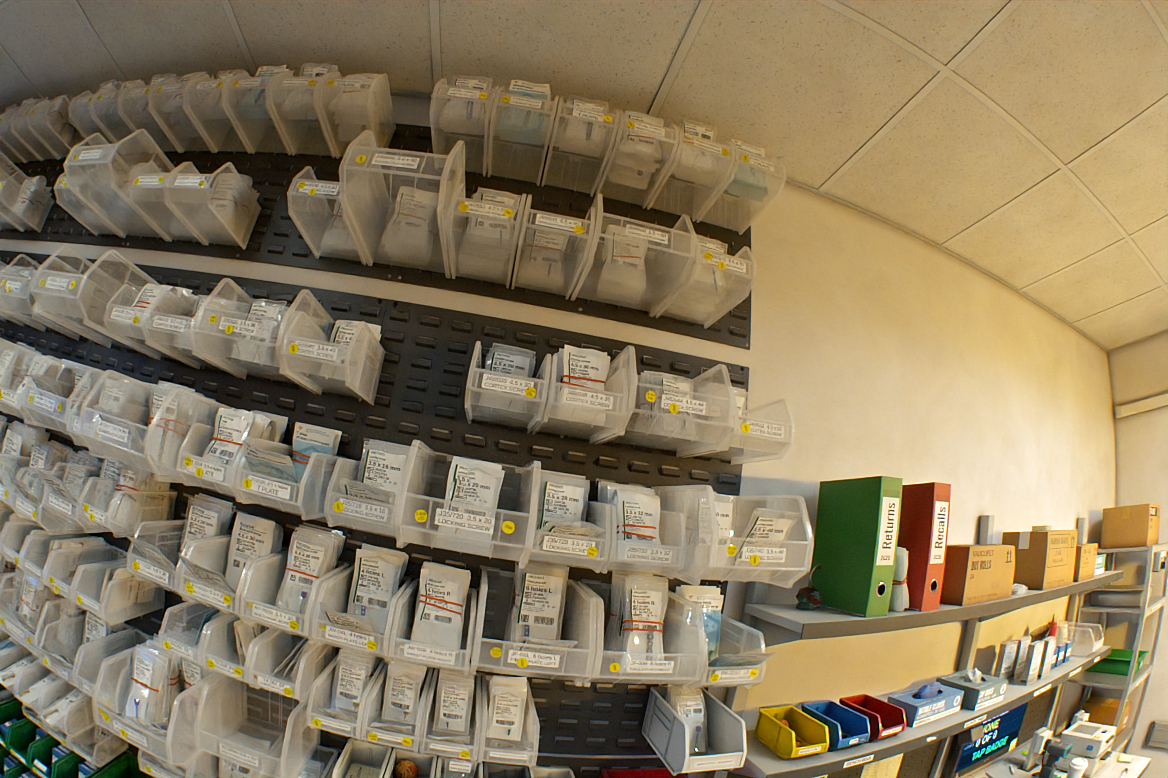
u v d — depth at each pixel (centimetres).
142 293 88.8
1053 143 82.9
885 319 140.3
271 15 95.7
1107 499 151.7
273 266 115.6
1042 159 90.6
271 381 109.9
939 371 140.5
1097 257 114.1
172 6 83.6
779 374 129.6
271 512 103.3
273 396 108.8
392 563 98.9
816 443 127.2
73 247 105.9
